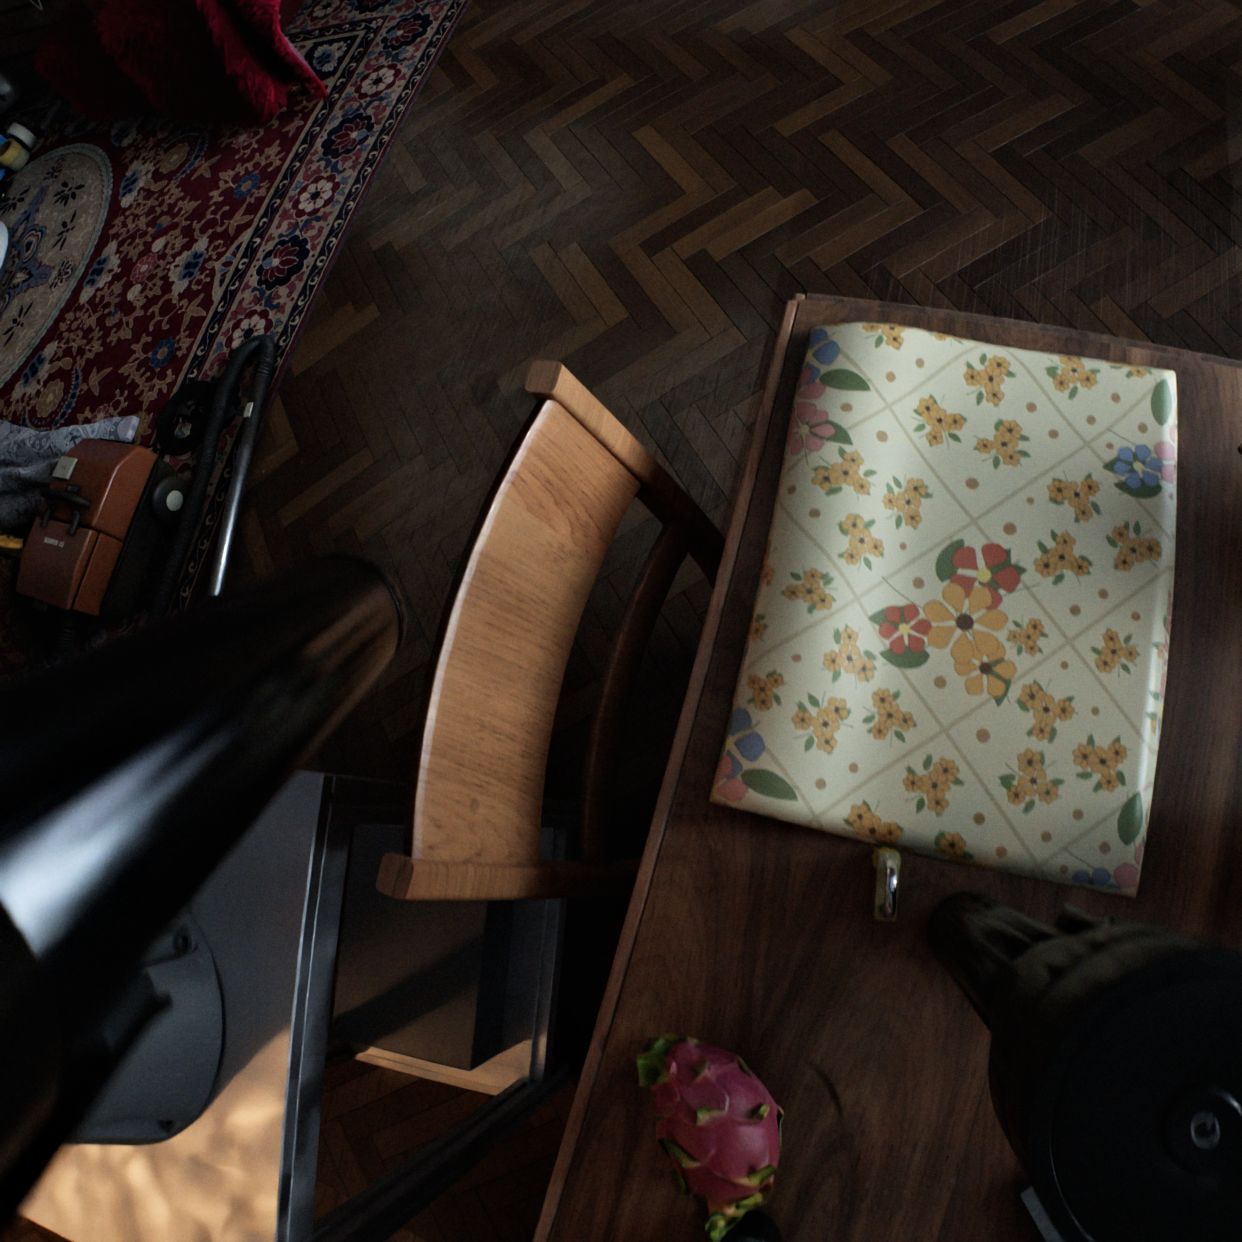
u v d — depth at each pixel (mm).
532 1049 1087
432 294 1707
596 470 603
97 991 87
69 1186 570
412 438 1611
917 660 508
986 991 268
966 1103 433
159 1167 553
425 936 1069
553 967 1121
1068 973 171
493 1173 1187
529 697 593
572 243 1638
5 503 1927
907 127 1497
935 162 1457
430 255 1743
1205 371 504
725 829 518
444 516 1538
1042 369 535
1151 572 480
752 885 504
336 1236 597
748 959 492
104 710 109
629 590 1392
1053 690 480
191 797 117
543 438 544
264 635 171
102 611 1586
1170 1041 141
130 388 1929
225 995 577
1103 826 451
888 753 498
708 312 1499
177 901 112
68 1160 577
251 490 1703
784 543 539
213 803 124
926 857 479
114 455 1567
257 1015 565
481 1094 1229
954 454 536
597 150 1697
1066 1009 155
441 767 506
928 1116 437
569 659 1389
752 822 515
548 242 1656
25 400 2083
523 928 1137
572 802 1184
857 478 535
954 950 351
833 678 505
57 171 2453
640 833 1277
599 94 1750
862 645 512
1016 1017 181
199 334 1900
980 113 1461
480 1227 1166
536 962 1118
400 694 1462
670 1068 421
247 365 1810
